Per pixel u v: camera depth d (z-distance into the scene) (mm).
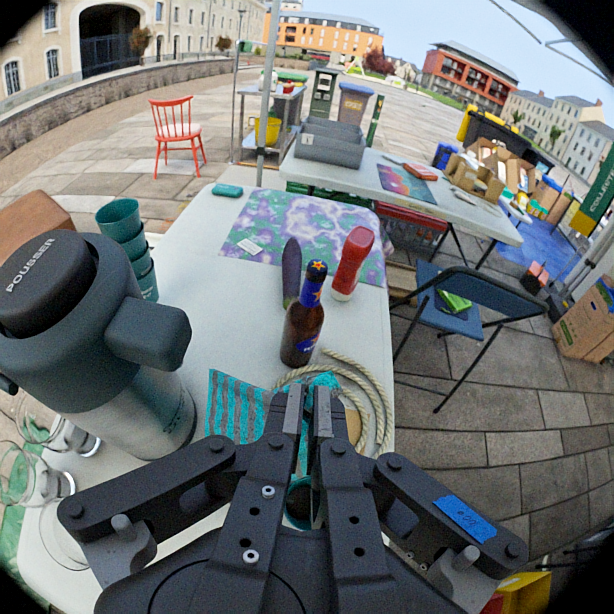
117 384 186
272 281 633
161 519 58
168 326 165
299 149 1100
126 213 388
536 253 2618
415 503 62
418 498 63
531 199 3703
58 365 131
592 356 1549
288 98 2147
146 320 165
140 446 278
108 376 173
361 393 487
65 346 134
